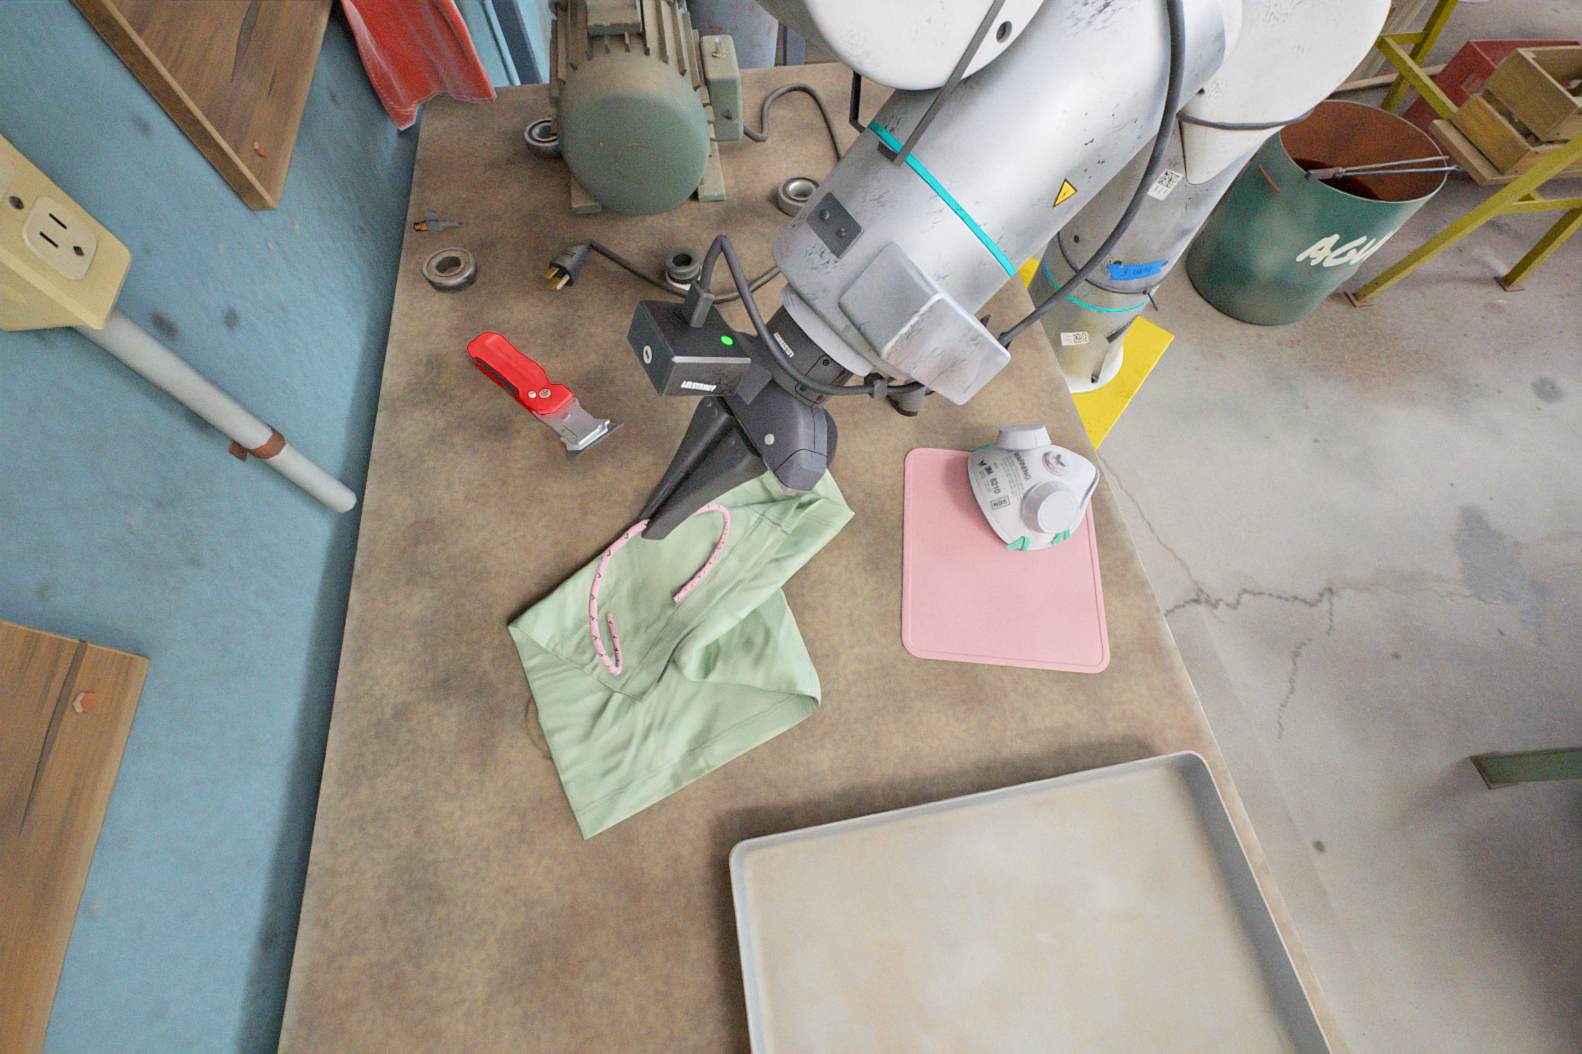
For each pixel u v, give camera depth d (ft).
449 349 2.054
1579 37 8.242
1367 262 6.337
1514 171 5.314
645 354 0.947
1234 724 4.359
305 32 1.894
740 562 1.683
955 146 0.835
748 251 2.273
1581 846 4.087
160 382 1.266
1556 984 3.761
